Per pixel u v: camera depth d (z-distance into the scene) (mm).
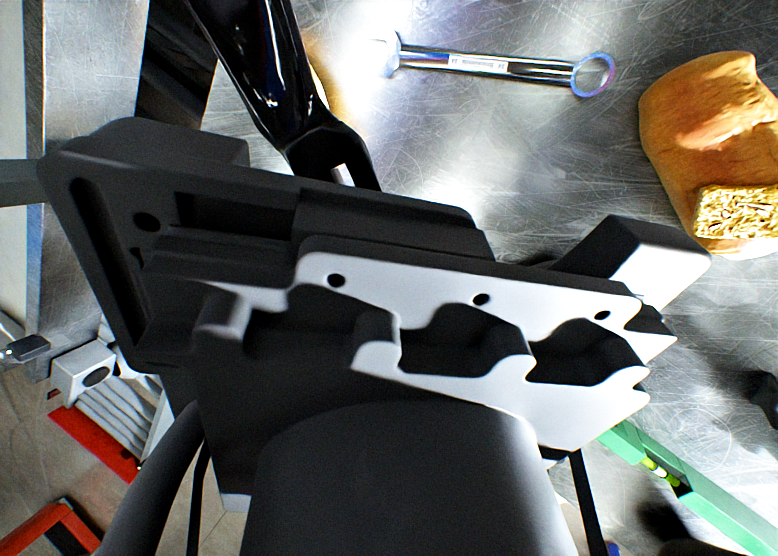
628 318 53
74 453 3158
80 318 681
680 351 394
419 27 368
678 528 474
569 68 331
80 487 3393
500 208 405
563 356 59
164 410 1446
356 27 389
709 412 407
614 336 56
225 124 490
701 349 386
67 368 687
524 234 406
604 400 59
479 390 54
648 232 71
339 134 116
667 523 477
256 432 59
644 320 59
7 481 4032
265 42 121
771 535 408
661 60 315
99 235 52
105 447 1748
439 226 53
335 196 51
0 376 3084
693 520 463
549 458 77
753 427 398
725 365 384
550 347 57
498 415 58
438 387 52
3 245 612
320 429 54
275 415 55
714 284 361
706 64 273
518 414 61
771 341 363
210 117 495
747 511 422
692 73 276
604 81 332
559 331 54
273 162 486
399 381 50
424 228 52
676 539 461
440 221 55
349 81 412
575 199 375
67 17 384
